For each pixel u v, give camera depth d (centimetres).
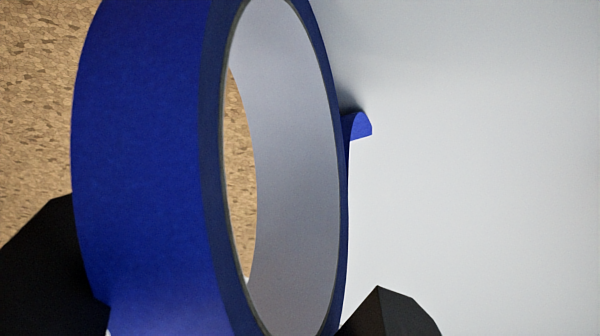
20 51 21.5
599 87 22.0
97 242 12.3
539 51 20.5
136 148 12.0
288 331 17.2
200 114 11.9
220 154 12.5
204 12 12.5
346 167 21.2
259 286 19.2
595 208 30.2
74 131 12.4
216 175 12.3
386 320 16.0
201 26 12.3
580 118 23.7
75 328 12.1
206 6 12.6
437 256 36.7
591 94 22.4
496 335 51.2
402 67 21.6
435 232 33.7
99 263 12.4
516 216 31.4
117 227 12.2
